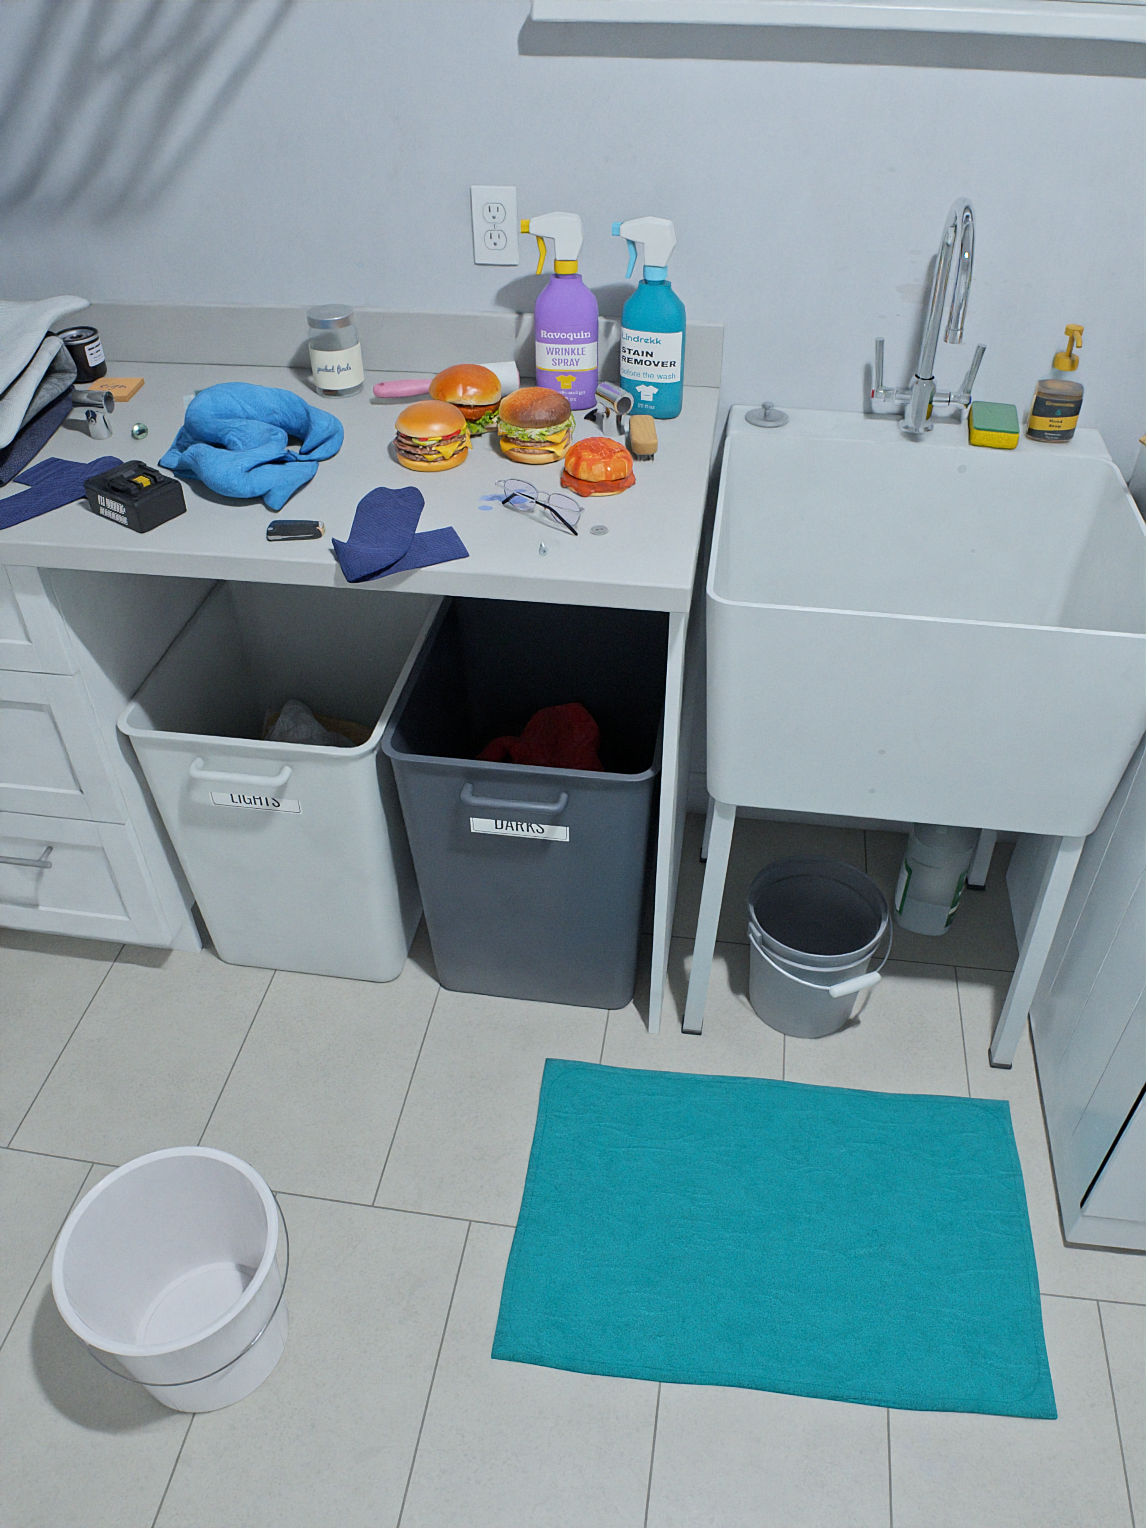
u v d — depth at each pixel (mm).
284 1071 1923
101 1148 1810
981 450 1715
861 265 1685
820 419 1799
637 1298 1617
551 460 1605
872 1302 1609
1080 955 1729
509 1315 1597
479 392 1643
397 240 1762
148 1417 1497
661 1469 1450
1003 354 1735
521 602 2031
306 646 2159
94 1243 1478
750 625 1402
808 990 1872
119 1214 1512
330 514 1503
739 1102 1861
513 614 2049
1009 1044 1876
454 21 1555
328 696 2223
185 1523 1398
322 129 1672
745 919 2180
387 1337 1583
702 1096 1871
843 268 1691
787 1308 1604
